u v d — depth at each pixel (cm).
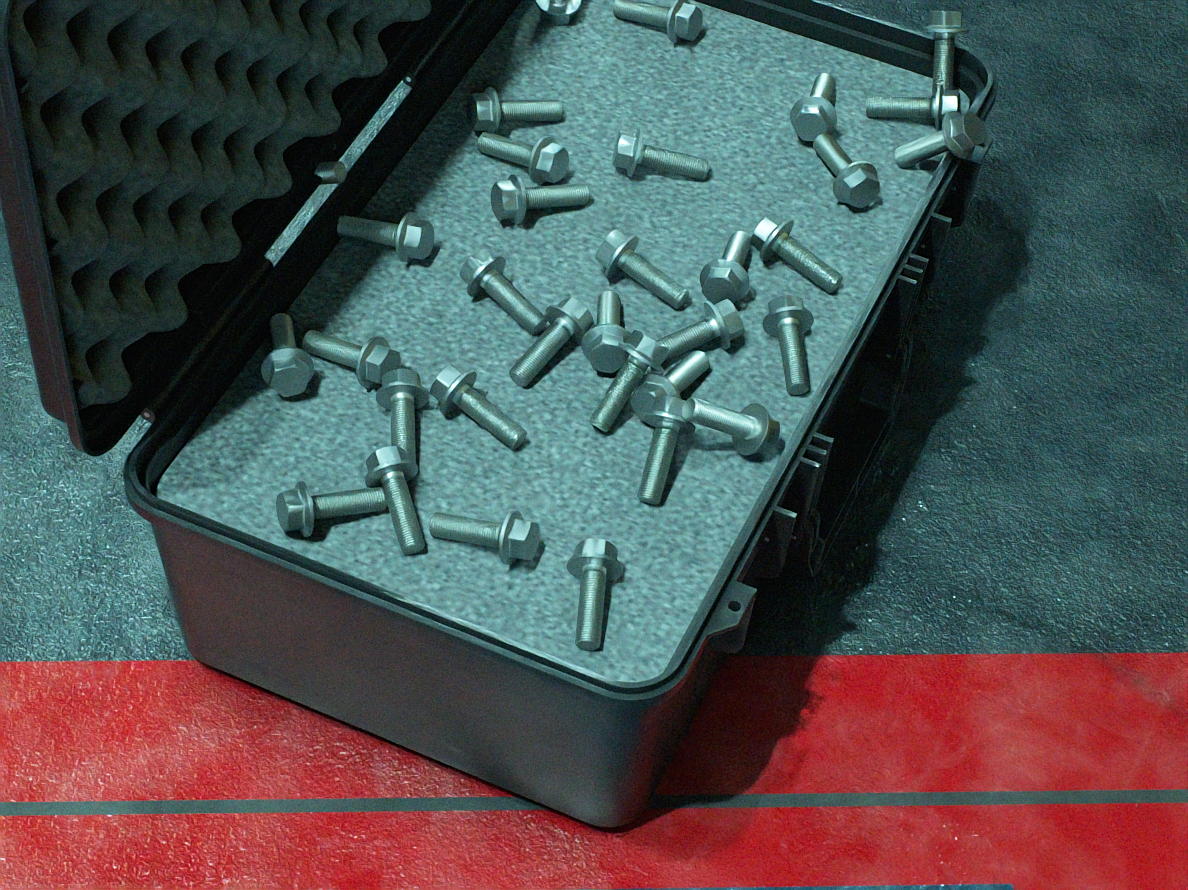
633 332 123.5
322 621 119.7
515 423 123.2
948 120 134.3
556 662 112.3
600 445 123.8
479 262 128.4
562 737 117.9
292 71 128.0
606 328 125.5
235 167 124.6
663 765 123.7
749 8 145.2
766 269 132.2
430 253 132.0
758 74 142.4
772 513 119.3
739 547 117.1
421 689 120.5
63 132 107.2
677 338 126.7
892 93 141.8
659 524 120.6
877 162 138.0
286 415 124.2
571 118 139.3
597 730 116.0
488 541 117.9
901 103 139.2
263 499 120.6
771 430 122.6
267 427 123.6
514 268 131.5
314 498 118.6
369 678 122.0
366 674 121.8
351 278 130.5
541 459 123.0
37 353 114.1
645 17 143.6
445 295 130.0
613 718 114.6
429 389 125.7
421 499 121.0
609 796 120.6
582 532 120.1
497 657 113.4
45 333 112.5
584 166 136.8
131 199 115.1
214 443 122.8
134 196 115.1
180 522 117.3
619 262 130.1
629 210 134.7
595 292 130.6
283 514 118.0
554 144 134.7
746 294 131.0
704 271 129.5
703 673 124.3
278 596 119.8
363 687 122.9
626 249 130.1
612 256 129.3
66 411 114.5
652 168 137.0
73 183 110.9
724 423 121.3
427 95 138.4
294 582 118.0
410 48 138.4
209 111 117.6
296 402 124.8
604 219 134.2
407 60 138.1
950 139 134.1
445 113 139.2
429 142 137.6
